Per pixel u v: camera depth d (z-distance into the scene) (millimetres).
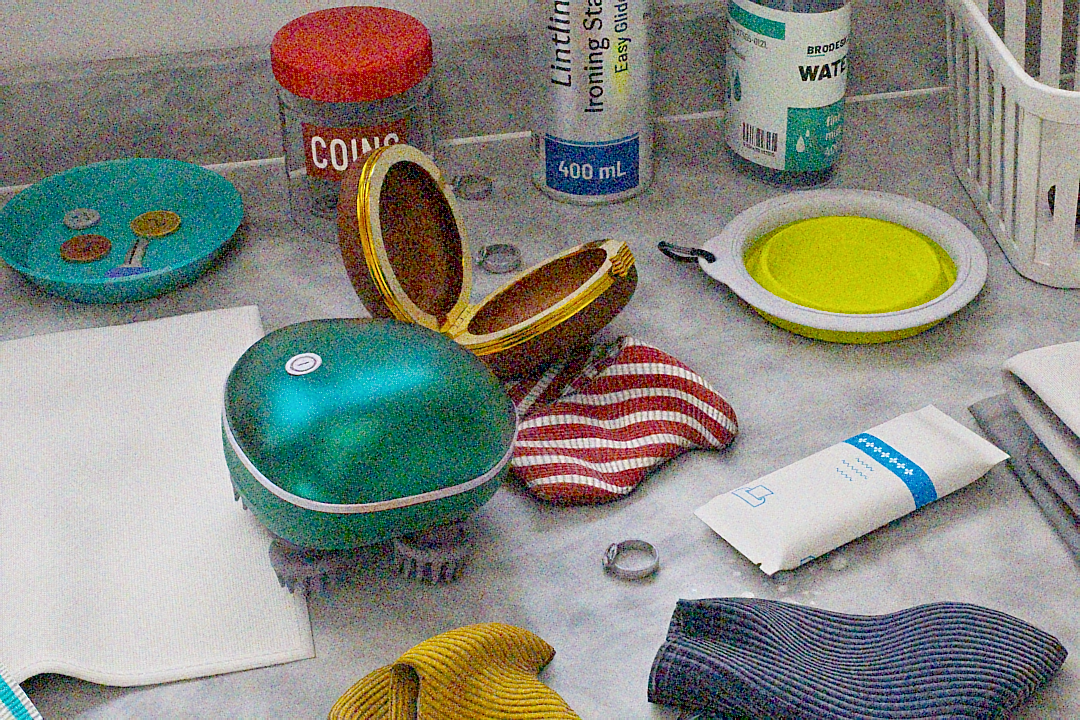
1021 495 794
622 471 794
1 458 792
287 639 721
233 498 788
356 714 674
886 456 788
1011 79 876
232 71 996
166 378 859
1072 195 887
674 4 1056
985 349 882
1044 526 777
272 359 728
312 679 705
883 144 1046
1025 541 770
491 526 777
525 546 767
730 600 704
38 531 750
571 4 930
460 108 1037
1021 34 1013
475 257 948
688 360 875
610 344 861
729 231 934
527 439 813
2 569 742
